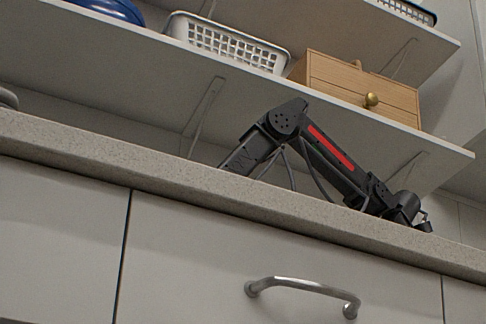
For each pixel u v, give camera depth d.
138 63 1.257
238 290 0.721
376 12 1.558
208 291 0.703
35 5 1.115
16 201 0.634
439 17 1.834
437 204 1.794
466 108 1.645
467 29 1.698
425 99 1.828
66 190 0.663
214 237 0.728
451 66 1.738
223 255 0.726
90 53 1.230
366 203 1.231
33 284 0.617
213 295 0.704
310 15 1.575
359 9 1.552
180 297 0.685
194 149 1.475
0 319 0.597
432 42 1.643
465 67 1.678
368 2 1.531
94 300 0.641
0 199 0.627
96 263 0.654
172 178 0.698
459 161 1.533
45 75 1.287
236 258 0.733
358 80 1.455
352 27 1.607
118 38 1.194
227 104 1.369
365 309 0.795
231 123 1.429
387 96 1.479
